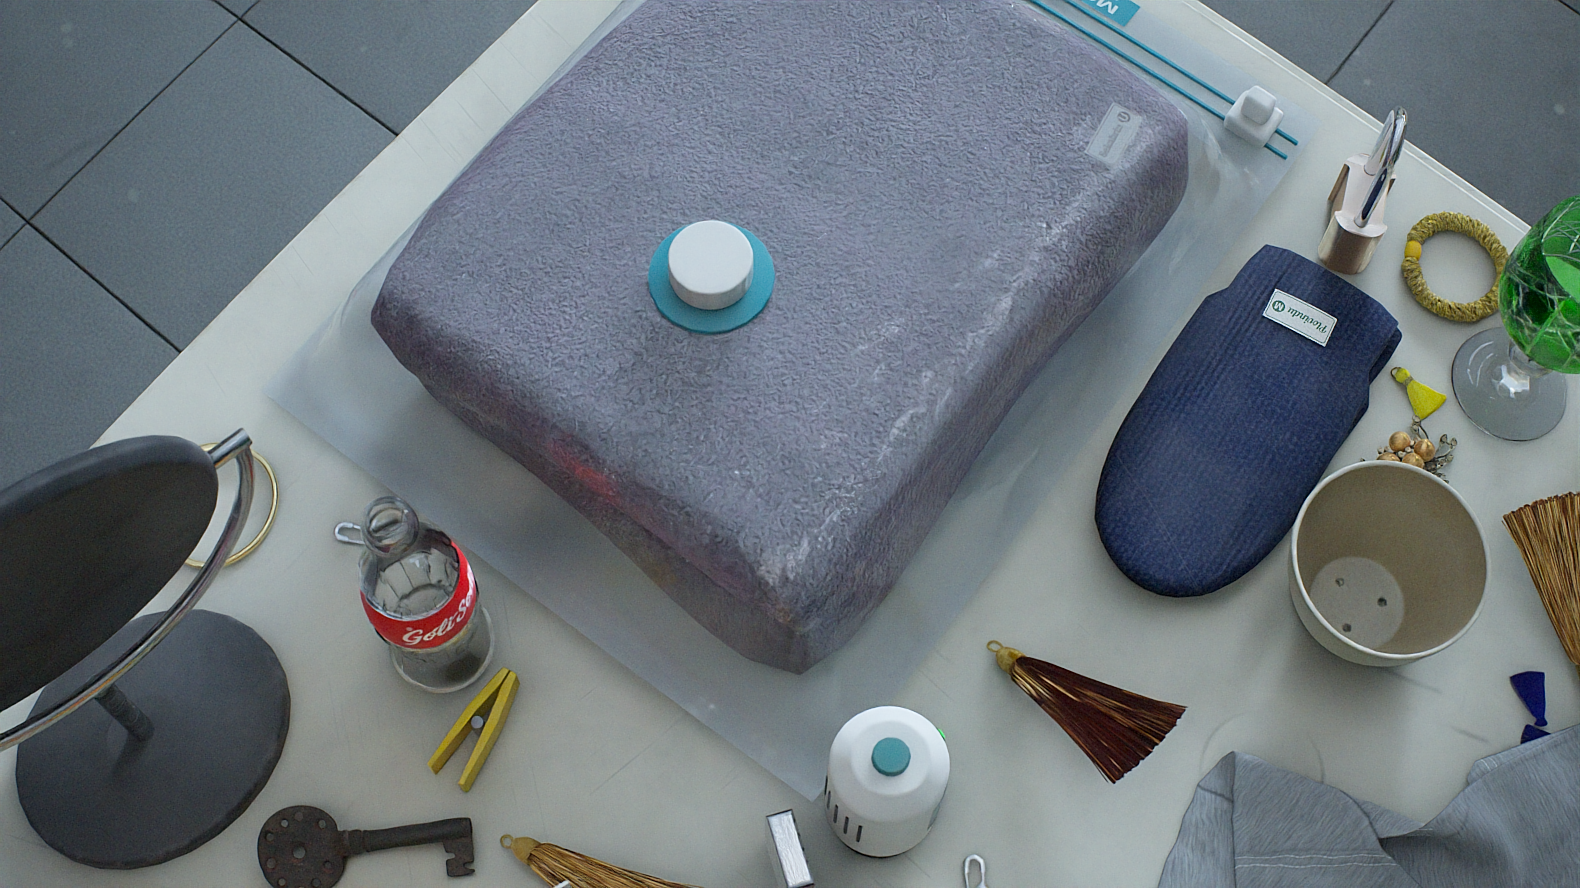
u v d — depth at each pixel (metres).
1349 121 1.131
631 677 1.004
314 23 2.031
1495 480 1.048
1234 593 1.023
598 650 1.009
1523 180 1.977
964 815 0.979
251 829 0.971
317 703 0.996
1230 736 0.994
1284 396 1.038
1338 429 1.033
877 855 0.950
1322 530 1.006
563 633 1.012
